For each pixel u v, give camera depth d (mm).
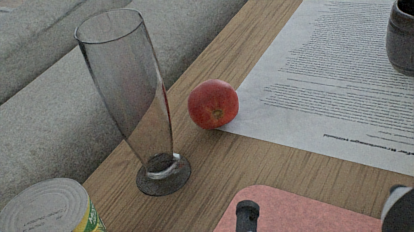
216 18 816
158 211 499
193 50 769
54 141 570
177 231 474
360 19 717
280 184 497
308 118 568
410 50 555
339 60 647
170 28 735
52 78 671
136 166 558
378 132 529
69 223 376
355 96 583
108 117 623
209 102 543
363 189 473
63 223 377
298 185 491
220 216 479
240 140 560
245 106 608
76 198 395
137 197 520
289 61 668
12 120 608
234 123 586
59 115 598
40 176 547
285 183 497
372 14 721
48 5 763
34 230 377
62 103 618
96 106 615
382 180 478
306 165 511
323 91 602
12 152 557
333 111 569
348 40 680
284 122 570
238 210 248
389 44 578
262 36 734
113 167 564
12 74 697
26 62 713
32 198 405
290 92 613
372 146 515
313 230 443
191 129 592
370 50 652
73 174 583
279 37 722
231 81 657
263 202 478
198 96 548
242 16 795
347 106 572
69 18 777
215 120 557
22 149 559
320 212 457
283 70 653
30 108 622
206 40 799
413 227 126
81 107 608
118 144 647
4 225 387
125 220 498
